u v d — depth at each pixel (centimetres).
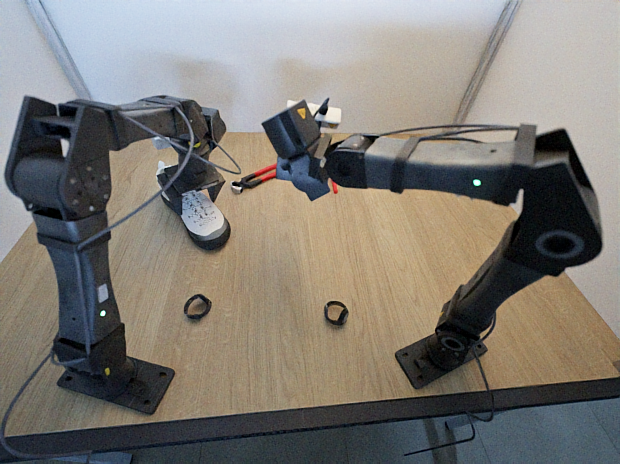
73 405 49.2
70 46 86.0
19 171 31.6
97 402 49.7
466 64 100.6
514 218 88.2
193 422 48.9
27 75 75.4
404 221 84.3
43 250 69.7
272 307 63.5
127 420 48.2
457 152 32.1
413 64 98.9
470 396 54.3
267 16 85.0
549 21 77.4
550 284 72.4
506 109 92.9
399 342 60.0
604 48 64.6
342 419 50.5
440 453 120.0
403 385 54.5
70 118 34.8
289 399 51.8
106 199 36.8
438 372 55.5
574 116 71.6
